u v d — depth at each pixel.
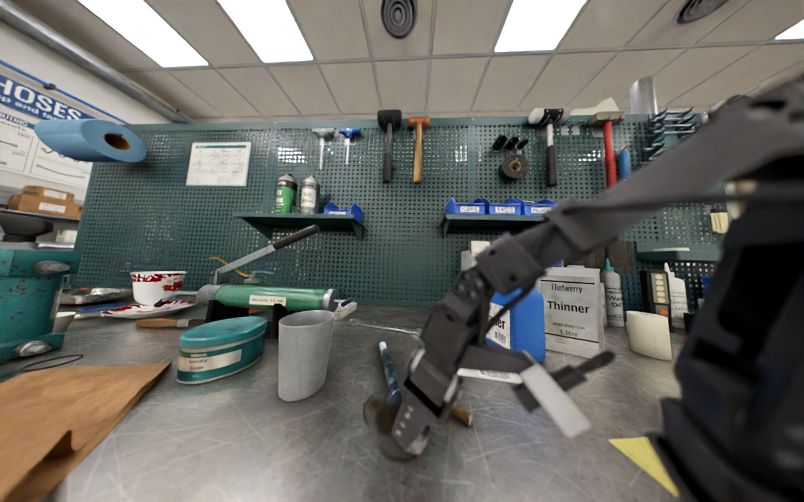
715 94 1.892
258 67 1.788
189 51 1.664
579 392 0.238
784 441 0.051
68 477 0.129
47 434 0.149
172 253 0.759
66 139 0.645
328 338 0.234
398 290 0.680
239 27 1.477
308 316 0.270
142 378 0.219
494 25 1.412
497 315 0.128
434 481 0.135
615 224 0.078
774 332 0.059
